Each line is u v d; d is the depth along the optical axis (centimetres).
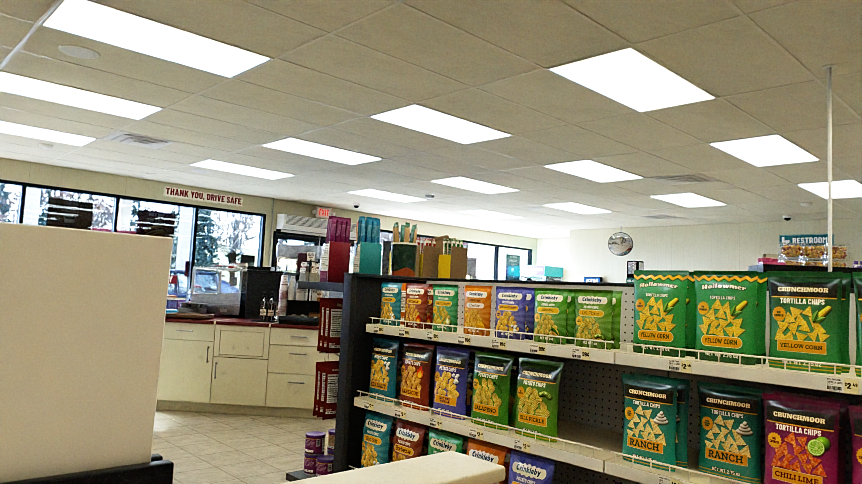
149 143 674.1
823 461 137.2
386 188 917.5
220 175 874.0
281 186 946.3
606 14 323.1
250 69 431.3
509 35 355.5
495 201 993.2
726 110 472.1
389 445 240.9
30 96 523.3
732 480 146.9
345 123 564.4
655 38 348.9
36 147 738.5
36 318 31.4
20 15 358.9
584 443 189.3
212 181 930.2
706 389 163.4
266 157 733.8
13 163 822.7
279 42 382.2
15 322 30.8
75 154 769.5
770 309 152.5
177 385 589.9
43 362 31.7
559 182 802.4
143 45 396.4
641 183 781.6
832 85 407.8
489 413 205.1
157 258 35.4
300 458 453.0
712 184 765.0
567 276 1514.7
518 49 375.2
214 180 920.1
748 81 408.8
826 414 138.4
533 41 362.3
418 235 1315.7
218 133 625.7
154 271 35.3
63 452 32.4
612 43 359.4
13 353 30.8
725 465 157.0
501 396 203.5
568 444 187.1
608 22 332.4
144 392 35.1
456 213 1167.6
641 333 174.2
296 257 764.9
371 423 247.5
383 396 239.3
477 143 615.5
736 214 1005.3
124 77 462.4
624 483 204.0
